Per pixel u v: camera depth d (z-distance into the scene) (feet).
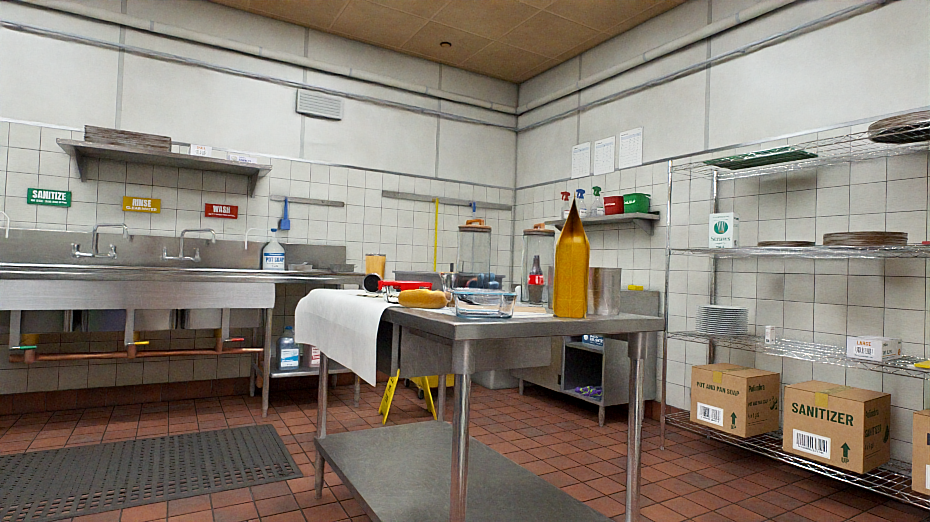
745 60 10.156
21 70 10.425
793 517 7.123
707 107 10.832
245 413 11.020
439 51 14.533
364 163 14.167
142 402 11.482
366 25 13.114
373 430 7.606
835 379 8.559
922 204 7.663
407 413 11.470
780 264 9.408
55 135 10.706
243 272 10.392
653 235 11.915
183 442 9.113
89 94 11.001
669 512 7.138
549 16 12.306
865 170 8.313
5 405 10.286
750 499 7.651
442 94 15.113
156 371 11.639
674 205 11.450
